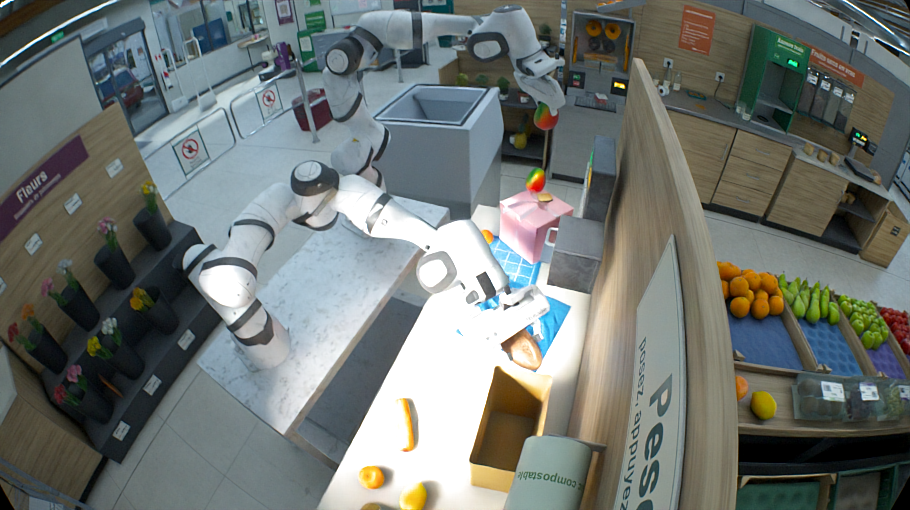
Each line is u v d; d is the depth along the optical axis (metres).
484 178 2.056
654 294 0.389
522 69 0.818
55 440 0.858
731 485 0.146
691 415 0.209
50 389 1.040
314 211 0.867
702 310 0.252
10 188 0.867
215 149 4.272
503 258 1.263
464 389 0.911
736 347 0.886
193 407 1.610
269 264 2.488
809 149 1.922
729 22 1.998
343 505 0.678
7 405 0.593
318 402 1.378
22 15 1.675
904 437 0.507
